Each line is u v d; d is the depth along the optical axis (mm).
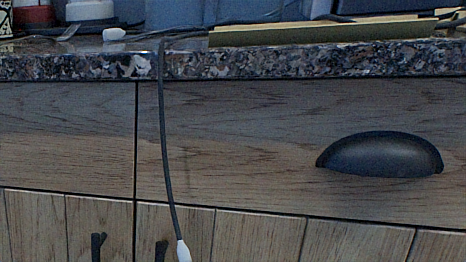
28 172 612
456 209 439
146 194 557
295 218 500
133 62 477
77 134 559
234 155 496
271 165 486
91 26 766
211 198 527
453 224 445
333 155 450
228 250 547
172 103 498
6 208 657
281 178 488
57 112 557
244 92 466
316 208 487
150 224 573
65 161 582
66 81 539
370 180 456
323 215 487
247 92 465
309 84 441
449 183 432
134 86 507
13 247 681
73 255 642
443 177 432
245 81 461
